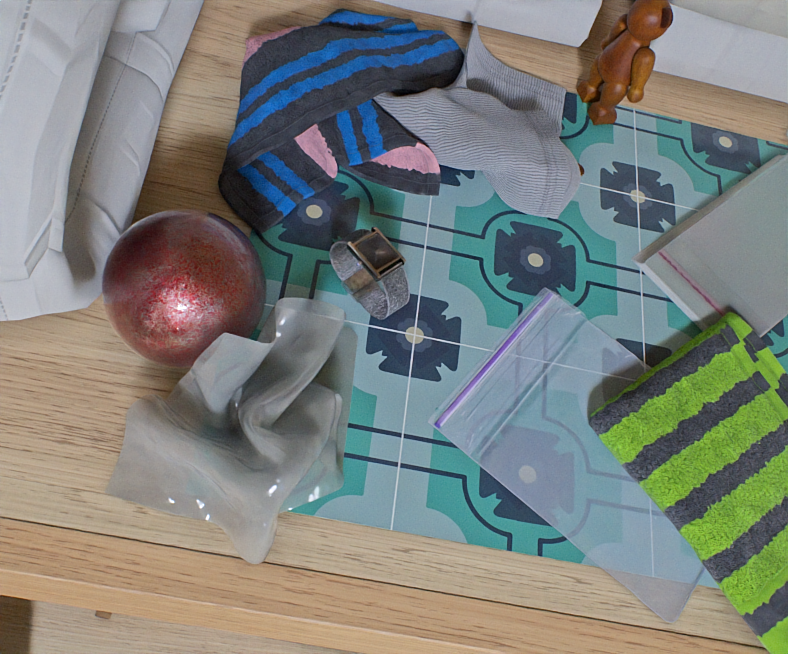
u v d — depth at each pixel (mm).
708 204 689
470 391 560
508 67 718
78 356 520
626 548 529
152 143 559
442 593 493
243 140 601
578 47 755
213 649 1164
